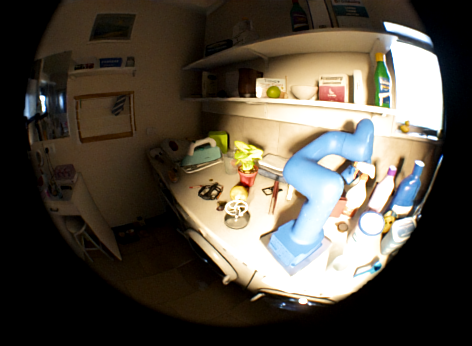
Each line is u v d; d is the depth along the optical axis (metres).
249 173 0.618
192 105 1.349
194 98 1.055
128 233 0.696
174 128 1.227
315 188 0.211
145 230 0.829
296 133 0.760
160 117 1.113
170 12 0.973
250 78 0.764
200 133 1.456
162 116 1.126
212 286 0.402
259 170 0.731
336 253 0.166
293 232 0.244
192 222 0.549
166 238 0.852
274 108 0.862
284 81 0.662
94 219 0.389
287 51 0.688
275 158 0.787
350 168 0.407
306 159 0.287
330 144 0.346
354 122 0.518
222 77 1.176
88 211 0.365
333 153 0.350
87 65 0.482
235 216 0.398
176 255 0.676
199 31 1.265
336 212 0.328
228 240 0.313
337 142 0.333
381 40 0.237
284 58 0.768
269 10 0.767
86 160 0.576
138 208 0.919
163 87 1.100
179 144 1.002
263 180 0.690
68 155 0.424
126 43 0.761
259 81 0.684
